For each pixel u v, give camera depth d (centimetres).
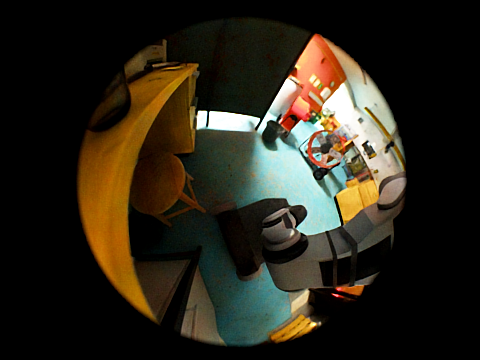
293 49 32.3
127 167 5.4
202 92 69.3
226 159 98.3
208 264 54.9
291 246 17.8
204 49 30.9
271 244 21.4
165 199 28.5
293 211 58.0
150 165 30.7
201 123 110.1
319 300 38.7
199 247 54.9
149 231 36.1
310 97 254.5
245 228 60.1
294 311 42.4
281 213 54.7
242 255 49.9
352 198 105.9
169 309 5.6
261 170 107.2
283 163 126.2
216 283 49.1
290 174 122.0
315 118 317.4
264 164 112.7
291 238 19.6
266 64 51.1
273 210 72.2
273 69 55.9
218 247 63.1
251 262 47.6
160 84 10.5
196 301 20.5
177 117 45.7
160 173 31.4
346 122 339.1
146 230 33.5
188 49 26.6
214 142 102.8
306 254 14.8
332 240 13.5
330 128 441.5
